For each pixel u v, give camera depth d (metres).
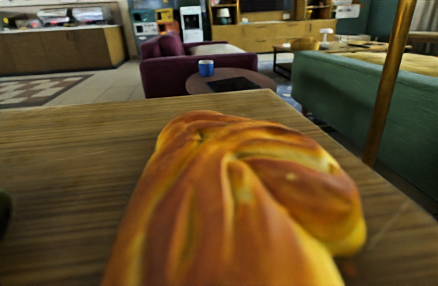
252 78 0.704
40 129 0.181
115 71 2.179
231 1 2.730
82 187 0.113
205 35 2.864
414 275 0.068
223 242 0.056
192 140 0.109
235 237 0.058
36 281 0.072
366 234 0.082
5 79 2.085
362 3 2.933
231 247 0.055
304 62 0.845
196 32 2.474
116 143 0.154
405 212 0.090
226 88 0.604
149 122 0.183
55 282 0.072
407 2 0.293
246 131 0.118
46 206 0.102
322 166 0.095
